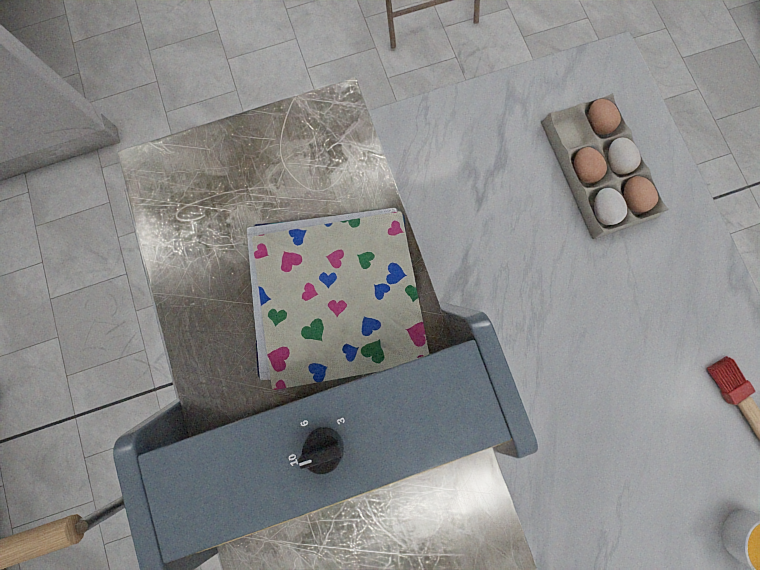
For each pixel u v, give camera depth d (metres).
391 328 0.495
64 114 1.381
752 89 1.646
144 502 0.371
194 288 0.507
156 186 0.529
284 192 0.527
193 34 1.690
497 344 0.393
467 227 0.640
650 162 0.657
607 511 0.573
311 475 0.374
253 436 0.380
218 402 0.485
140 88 1.650
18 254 1.539
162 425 0.437
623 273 0.628
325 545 0.457
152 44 1.683
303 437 0.380
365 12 1.704
